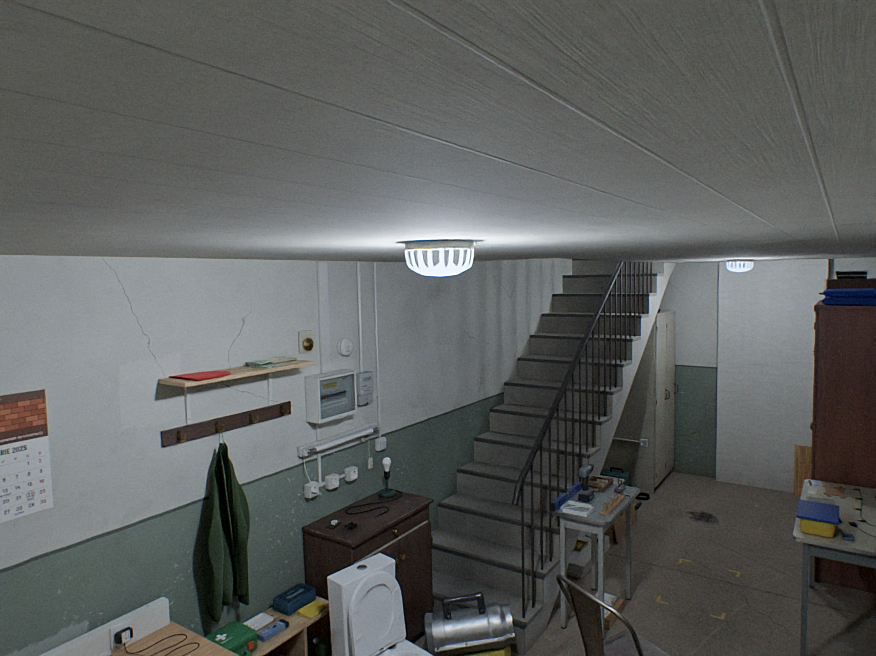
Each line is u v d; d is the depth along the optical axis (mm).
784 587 4183
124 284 2457
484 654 3260
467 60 314
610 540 4883
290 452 3219
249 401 2988
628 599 4059
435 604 3827
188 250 2060
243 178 656
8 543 2138
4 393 2116
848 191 866
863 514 3576
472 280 4734
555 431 4695
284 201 851
